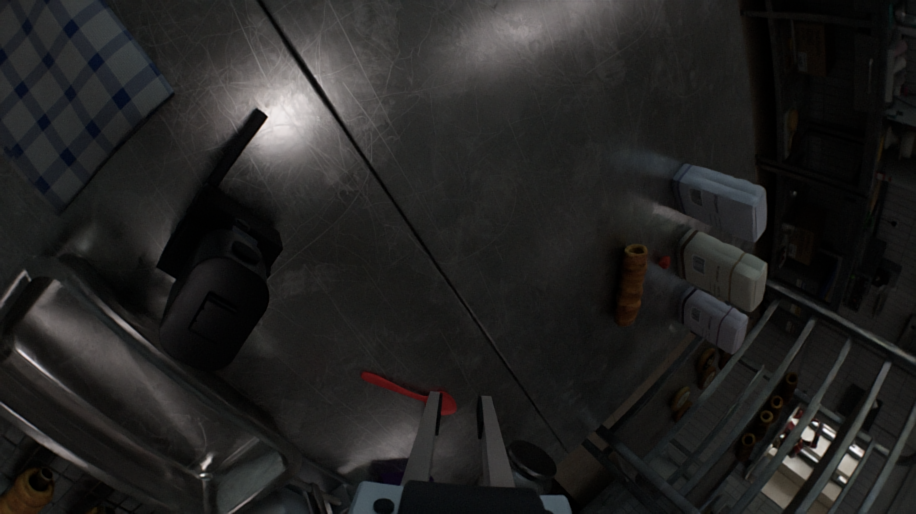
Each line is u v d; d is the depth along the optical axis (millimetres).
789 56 1784
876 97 1335
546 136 436
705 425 3398
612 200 528
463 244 440
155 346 261
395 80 336
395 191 379
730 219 515
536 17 370
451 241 431
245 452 398
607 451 1214
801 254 2778
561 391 653
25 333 239
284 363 392
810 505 523
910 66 1352
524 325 539
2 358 217
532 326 548
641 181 544
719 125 598
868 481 2111
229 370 364
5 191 200
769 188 2725
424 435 185
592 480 3102
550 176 461
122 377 304
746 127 650
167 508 312
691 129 561
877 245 2120
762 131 2344
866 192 1700
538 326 554
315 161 332
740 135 648
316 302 384
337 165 343
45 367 258
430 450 172
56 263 200
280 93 295
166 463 351
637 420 939
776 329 3623
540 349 577
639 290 577
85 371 282
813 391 2965
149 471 320
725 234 750
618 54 438
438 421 207
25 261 186
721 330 659
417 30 325
